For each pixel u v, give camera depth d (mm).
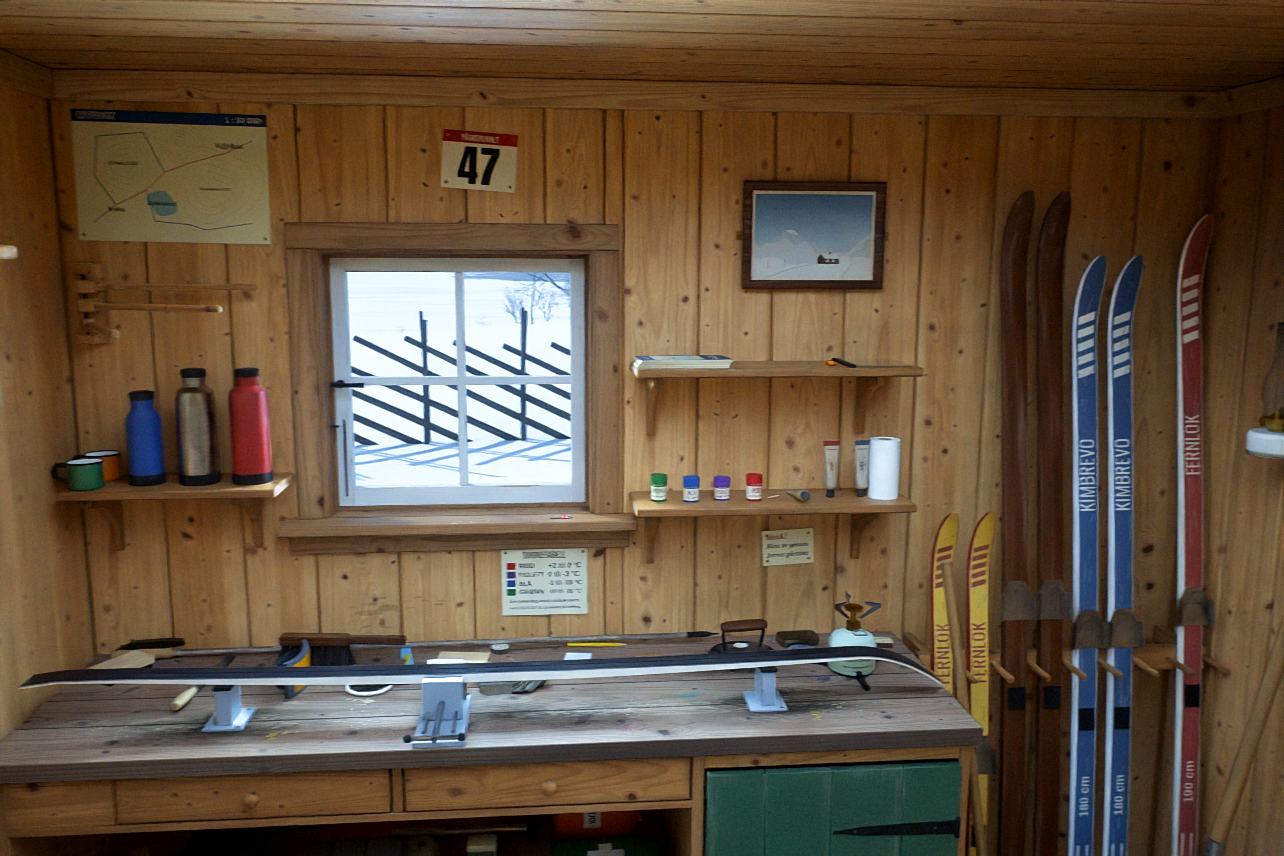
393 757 2000
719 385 2513
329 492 2480
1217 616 2541
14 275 2120
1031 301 2550
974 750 2248
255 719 2130
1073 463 2510
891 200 2478
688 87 2374
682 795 2095
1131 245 2556
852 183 2444
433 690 2086
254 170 2332
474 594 2552
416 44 1988
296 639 2373
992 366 2568
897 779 2113
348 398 2517
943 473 2602
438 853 2377
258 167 2332
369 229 2365
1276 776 2338
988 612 2493
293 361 2397
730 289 2478
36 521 2201
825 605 2632
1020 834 2524
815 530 2595
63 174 2301
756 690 2233
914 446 2583
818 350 2522
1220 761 2532
